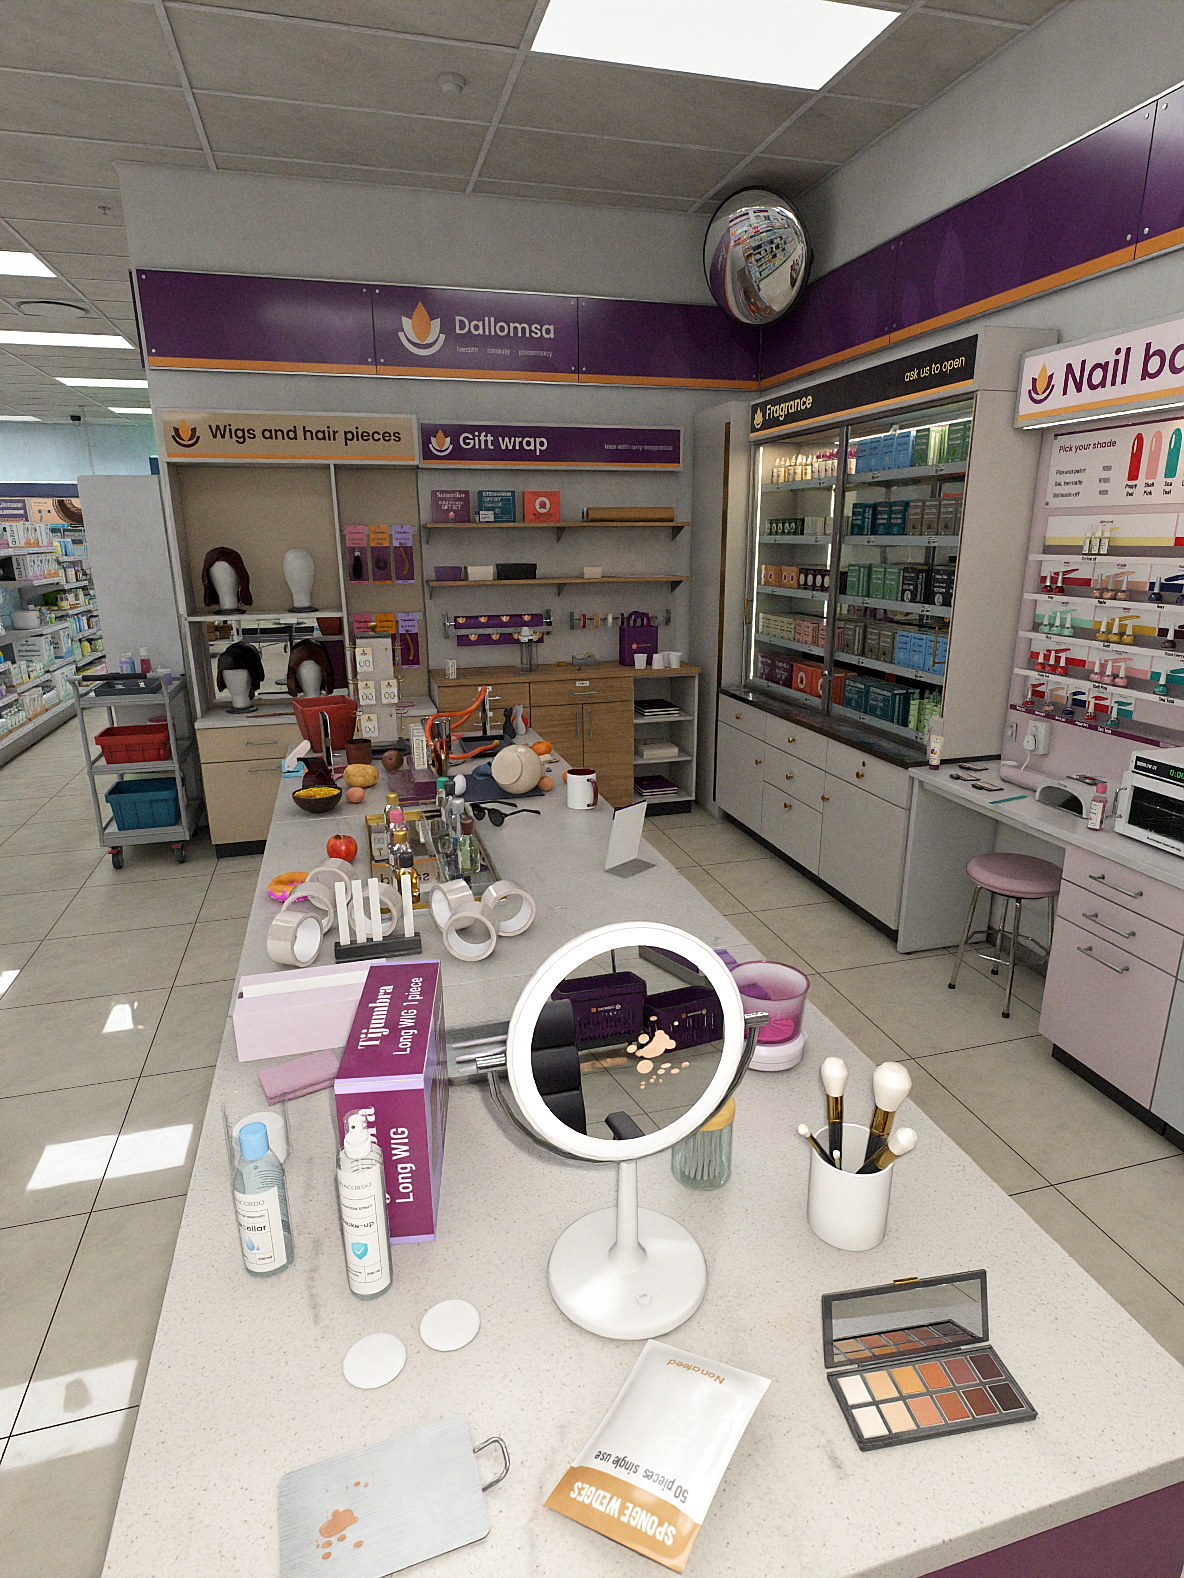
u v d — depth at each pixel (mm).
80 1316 1926
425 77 3332
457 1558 644
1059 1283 875
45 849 4814
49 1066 2838
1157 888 2335
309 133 3787
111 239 5116
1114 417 2771
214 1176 1030
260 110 3579
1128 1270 2024
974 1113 2573
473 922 1651
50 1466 1615
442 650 5019
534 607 5095
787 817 4324
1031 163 3061
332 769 2779
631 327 4835
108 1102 2655
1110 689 2843
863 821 3673
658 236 4764
